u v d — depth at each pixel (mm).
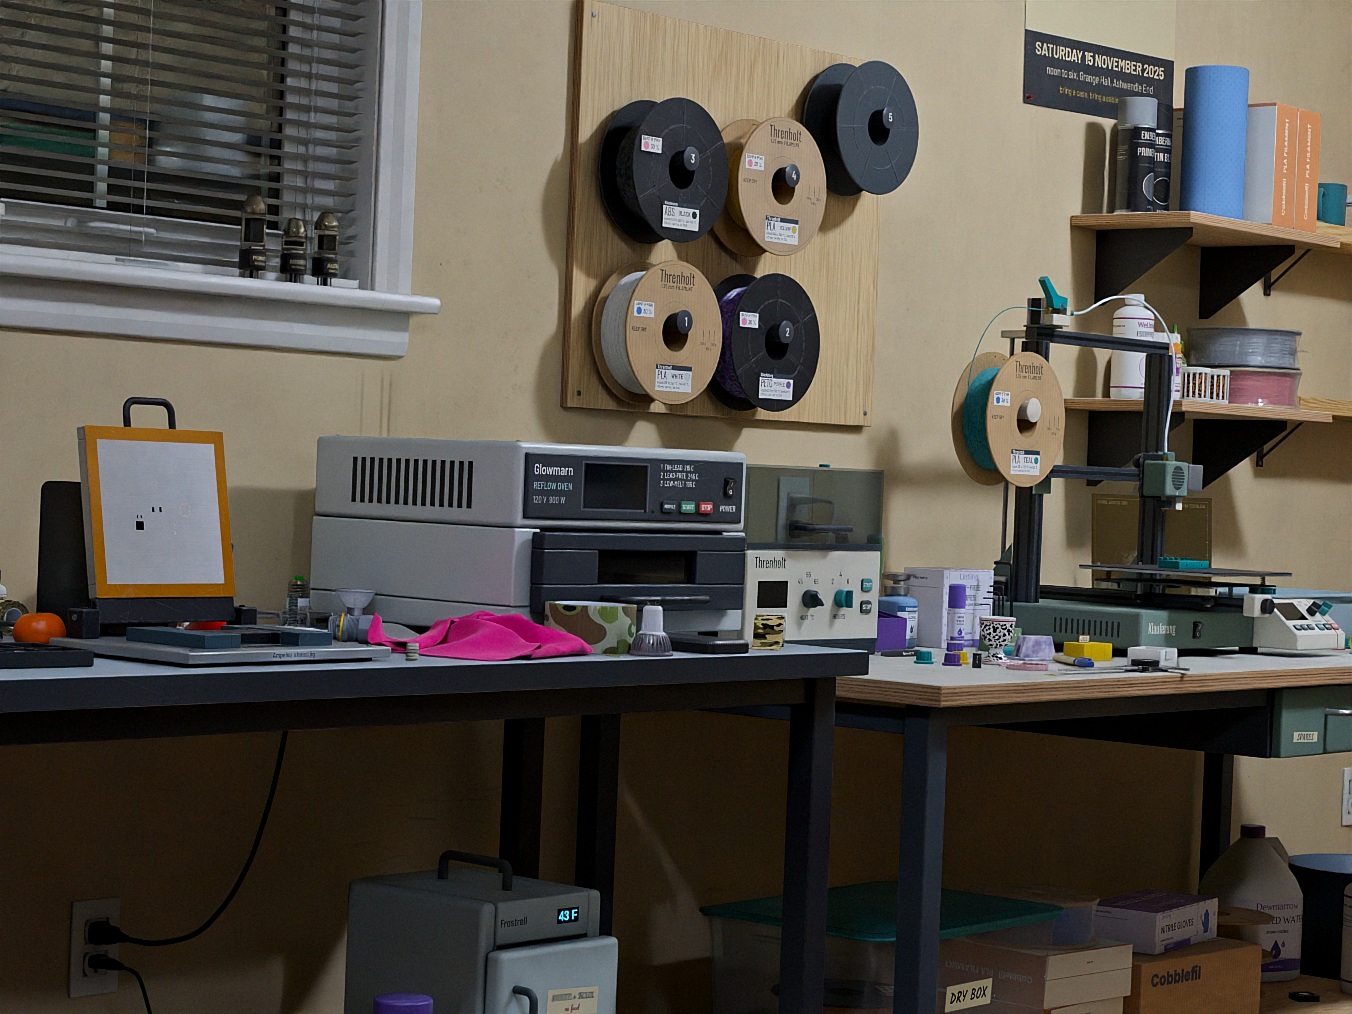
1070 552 4823
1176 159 4955
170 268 3381
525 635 3106
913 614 4161
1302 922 5150
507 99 3778
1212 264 5076
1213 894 4896
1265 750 4114
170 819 3403
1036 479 4187
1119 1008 4256
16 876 3241
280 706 2783
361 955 3354
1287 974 4874
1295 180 4897
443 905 3262
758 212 4026
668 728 4071
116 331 3303
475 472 3272
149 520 2921
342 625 3131
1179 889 5130
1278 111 4837
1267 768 5349
